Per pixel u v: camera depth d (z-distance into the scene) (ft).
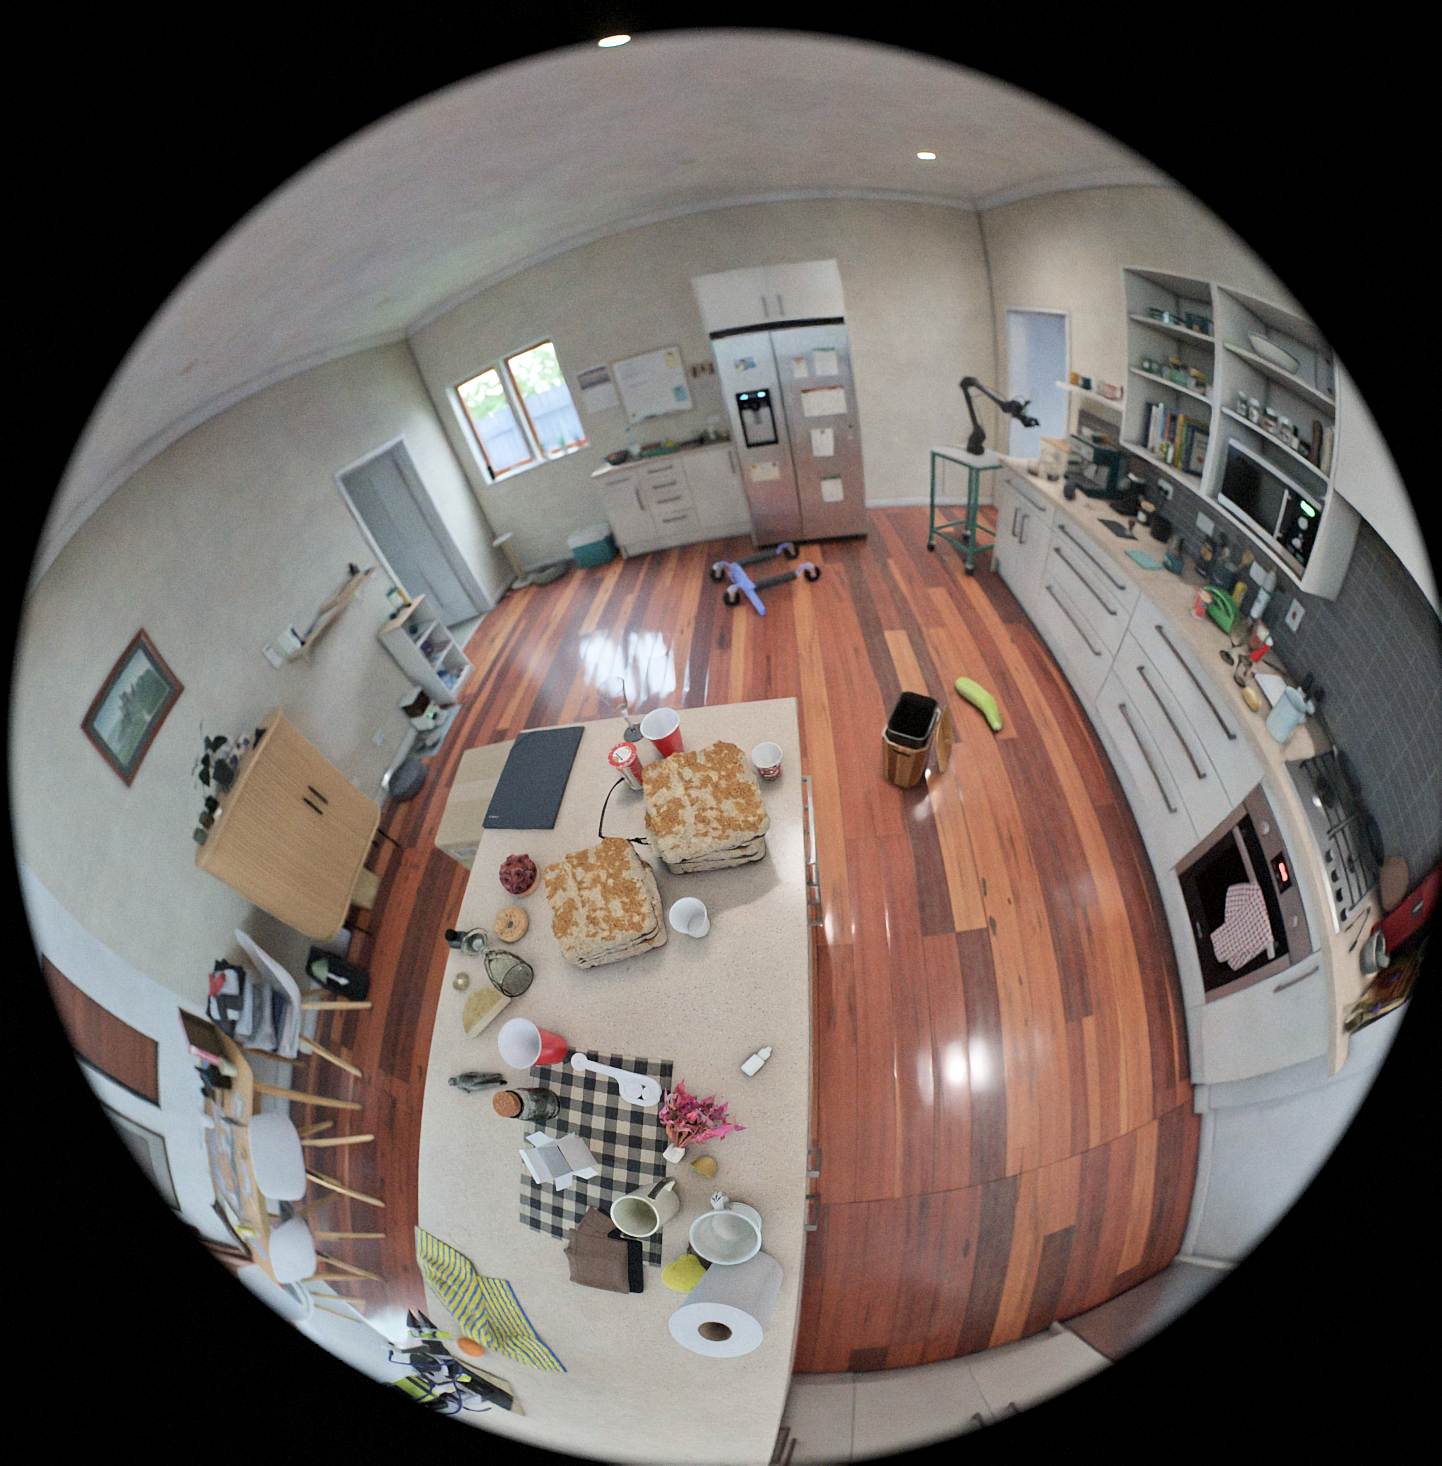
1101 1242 1.475
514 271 6.146
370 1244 2.209
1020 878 5.090
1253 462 1.620
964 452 7.786
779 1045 2.202
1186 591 3.718
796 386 7.853
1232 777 2.793
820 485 9.814
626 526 12.090
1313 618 1.809
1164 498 4.260
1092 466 5.486
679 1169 1.792
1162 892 4.177
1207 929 2.956
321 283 1.844
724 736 3.710
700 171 3.323
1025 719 6.586
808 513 10.456
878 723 7.186
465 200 2.006
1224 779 2.936
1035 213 2.519
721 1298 0.863
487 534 12.785
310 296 1.956
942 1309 1.676
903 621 8.651
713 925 2.748
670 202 4.771
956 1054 3.991
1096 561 4.941
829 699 7.722
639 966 2.656
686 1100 1.911
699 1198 1.656
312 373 4.497
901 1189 3.092
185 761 3.546
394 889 7.001
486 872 3.326
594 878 2.688
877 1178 3.259
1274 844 2.023
